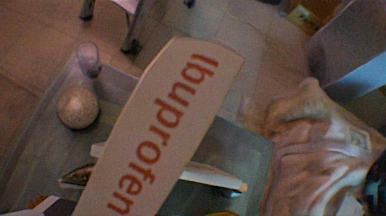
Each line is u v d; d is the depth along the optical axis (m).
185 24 1.536
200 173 0.269
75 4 1.349
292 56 1.741
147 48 1.379
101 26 1.344
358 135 0.911
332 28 1.432
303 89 1.091
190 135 0.061
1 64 1.060
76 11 1.332
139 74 1.301
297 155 0.980
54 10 1.288
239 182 0.279
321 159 0.866
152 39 1.414
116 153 0.058
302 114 1.065
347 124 0.927
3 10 1.171
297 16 1.822
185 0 1.541
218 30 1.601
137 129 0.060
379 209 0.783
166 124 0.061
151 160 0.059
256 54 1.623
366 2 1.112
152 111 0.060
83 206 0.056
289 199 0.892
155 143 0.060
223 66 0.063
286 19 1.912
